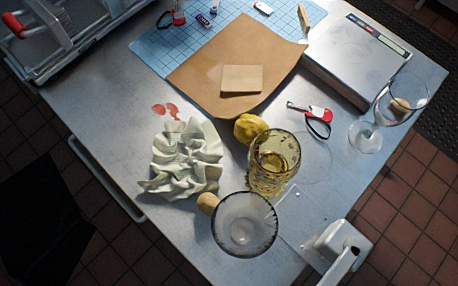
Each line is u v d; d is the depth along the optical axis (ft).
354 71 2.197
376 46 2.291
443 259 4.625
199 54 2.396
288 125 2.195
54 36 2.141
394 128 2.196
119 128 2.178
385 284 4.488
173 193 1.993
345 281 4.512
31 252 4.599
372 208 4.934
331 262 1.703
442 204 4.955
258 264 1.847
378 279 4.517
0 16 2.600
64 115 2.216
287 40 2.449
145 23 2.548
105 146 2.126
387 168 5.194
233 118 2.045
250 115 2.022
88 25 2.288
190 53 2.415
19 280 4.376
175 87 2.296
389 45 2.360
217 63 2.353
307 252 1.858
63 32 2.110
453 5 5.876
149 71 2.361
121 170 2.061
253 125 1.956
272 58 2.380
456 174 5.157
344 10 2.628
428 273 4.541
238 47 2.412
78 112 2.226
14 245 4.633
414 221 4.850
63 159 5.210
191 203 1.984
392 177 5.134
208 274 1.822
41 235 4.703
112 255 4.630
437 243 4.719
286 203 1.972
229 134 2.166
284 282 1.807
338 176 2.057
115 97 2.273
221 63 2.353
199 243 1.891
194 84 2.281
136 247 4.684
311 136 2.165
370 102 2.104
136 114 2.220
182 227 1.926
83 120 2.201
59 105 2.248
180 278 4.524
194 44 2.449
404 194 5.022
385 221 4.853
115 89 2.300
